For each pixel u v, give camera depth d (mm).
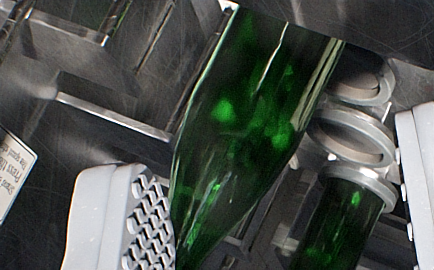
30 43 637
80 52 608
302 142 1101
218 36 772
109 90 851
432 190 125
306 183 1532
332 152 1002
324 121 918
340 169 1072
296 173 2233
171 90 988
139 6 618
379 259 1835
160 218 153
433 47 311
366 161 989
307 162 1145
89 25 771
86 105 757
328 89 835
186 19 955
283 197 2200
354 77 808
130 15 611
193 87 761
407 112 139
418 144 132
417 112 136
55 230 854
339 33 331
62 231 868
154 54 914
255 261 2175
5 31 570
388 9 299
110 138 812
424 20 296
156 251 148
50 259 866
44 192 806
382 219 1550
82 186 142
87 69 639
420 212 123
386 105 957
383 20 308
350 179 1069
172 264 157
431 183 126
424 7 288
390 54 330
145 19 634
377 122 907
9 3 592
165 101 984
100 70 628
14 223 777
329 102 964
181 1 927
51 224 841
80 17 753
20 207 776
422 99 1011
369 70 755
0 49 568
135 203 142
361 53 738
